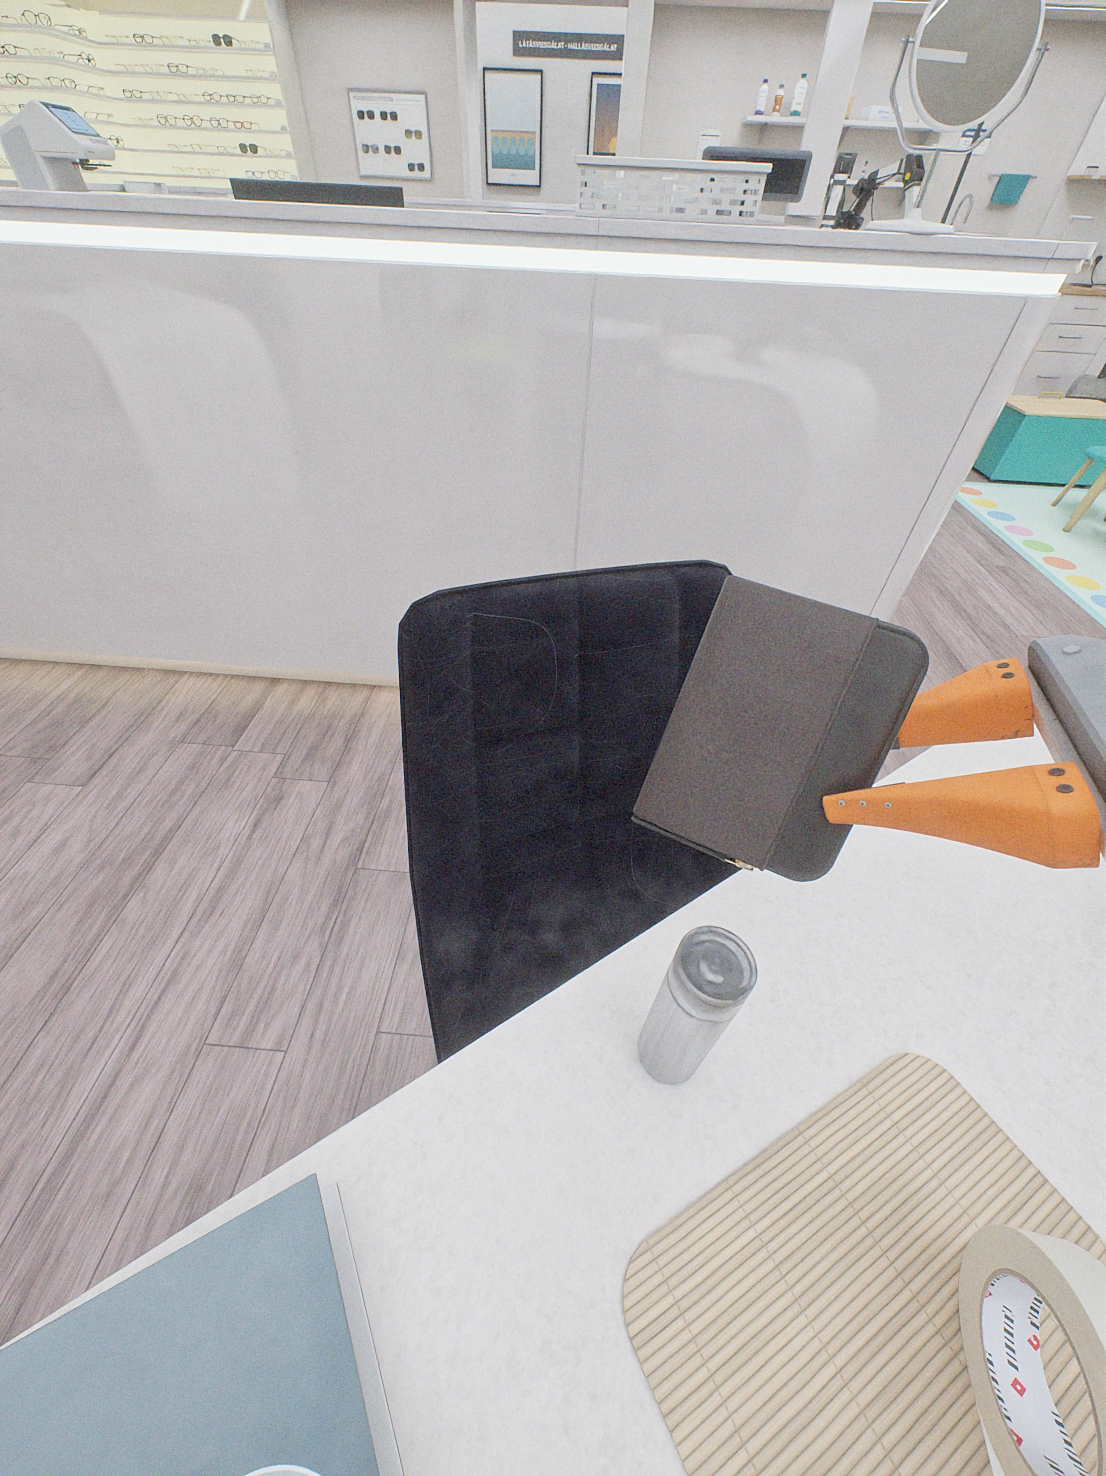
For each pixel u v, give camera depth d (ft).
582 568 4.533
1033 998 1.262
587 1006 1.216
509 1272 0.911
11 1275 2.614
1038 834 0.642
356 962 3.727
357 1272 0.901
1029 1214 0.979
